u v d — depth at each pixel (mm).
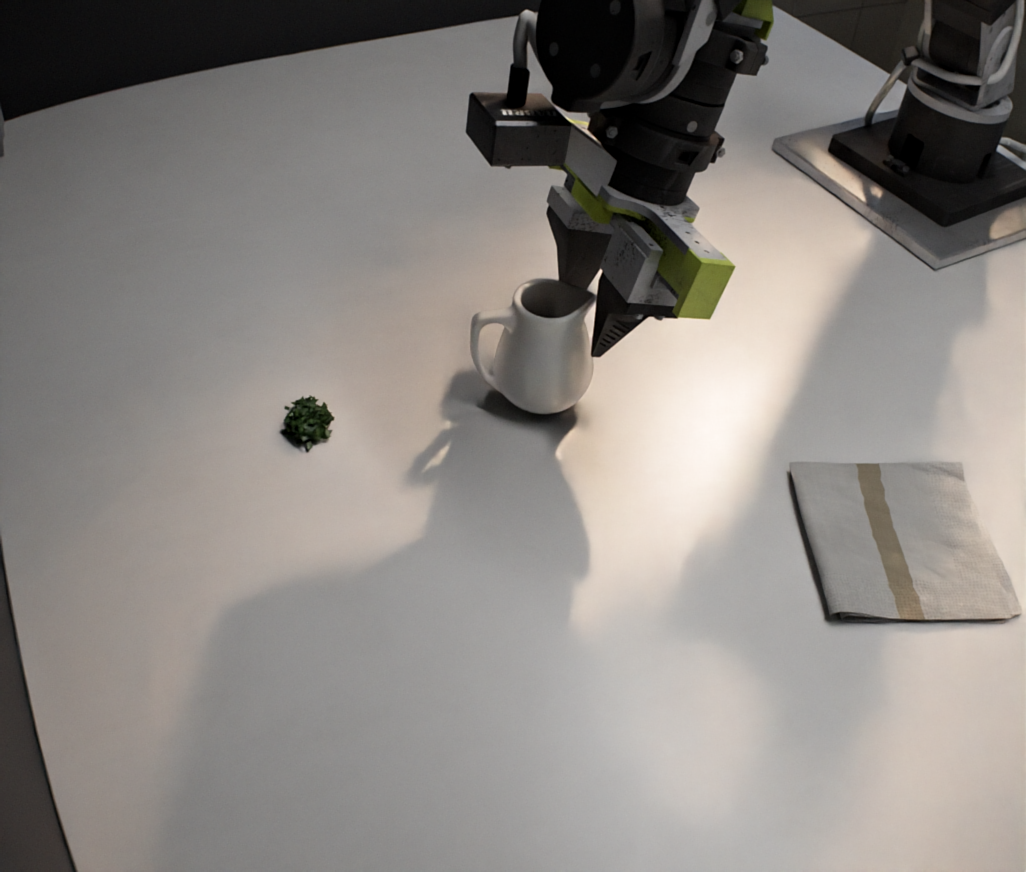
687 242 445
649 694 438
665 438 561
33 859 305
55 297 630
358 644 450
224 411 559
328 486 521
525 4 1019
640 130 453
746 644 460
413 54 937
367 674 438
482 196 750
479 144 445
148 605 459
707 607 475
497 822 391
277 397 570
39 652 435
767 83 931
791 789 408
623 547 500
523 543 498
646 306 478
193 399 565
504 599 472
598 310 511
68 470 519
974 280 700
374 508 511
